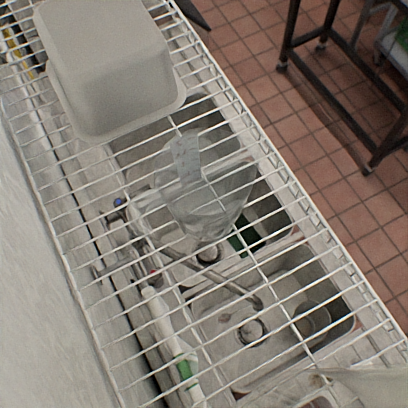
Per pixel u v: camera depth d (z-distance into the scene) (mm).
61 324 381
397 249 2061
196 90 1373
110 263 898
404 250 2058
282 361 1260
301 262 1246
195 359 800
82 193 966
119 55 480
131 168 1529
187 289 1140
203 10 2722
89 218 941
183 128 1484
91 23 500
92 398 365
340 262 510
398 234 2092
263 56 2561
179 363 639
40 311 340
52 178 779
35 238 439
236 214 428
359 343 1052
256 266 481
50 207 613
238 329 1298
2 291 283
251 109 2406
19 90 939
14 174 487
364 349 1046
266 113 2393
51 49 488
